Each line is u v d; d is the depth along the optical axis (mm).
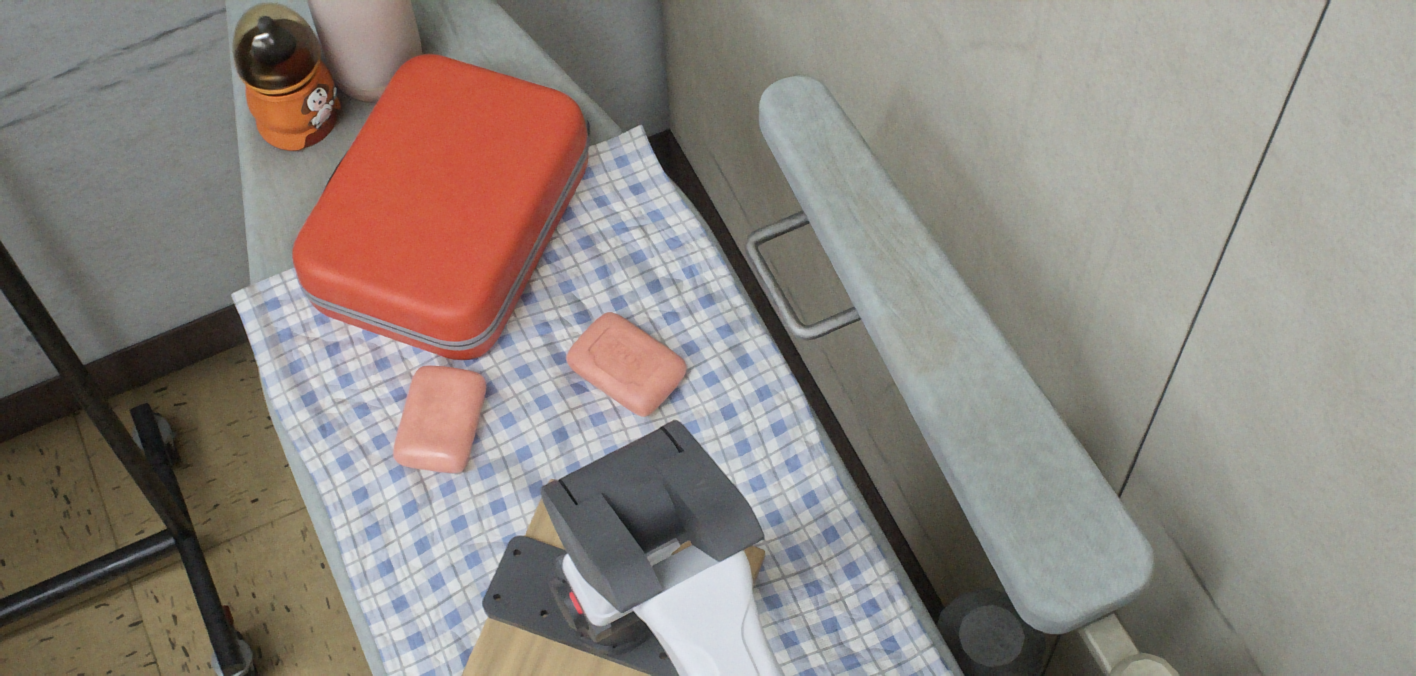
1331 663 1318
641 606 985
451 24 1738
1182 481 1441
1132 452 1514
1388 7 949
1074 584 1288
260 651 2379
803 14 1868
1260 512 1331
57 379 2482
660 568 1026
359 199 1544
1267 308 1201
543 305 1579
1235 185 1177
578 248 1607
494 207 1533
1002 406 1360
